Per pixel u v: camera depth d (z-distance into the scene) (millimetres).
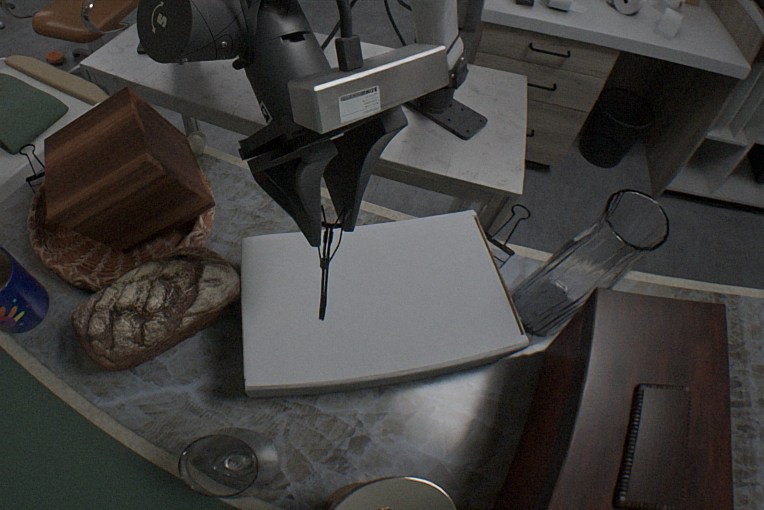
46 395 282
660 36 953
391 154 639
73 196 406
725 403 96
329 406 297
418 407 278
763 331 169
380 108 206
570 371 207
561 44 1131
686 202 1066
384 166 643
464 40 2287
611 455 113
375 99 204
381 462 234
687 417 104
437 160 613
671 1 1052
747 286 643
